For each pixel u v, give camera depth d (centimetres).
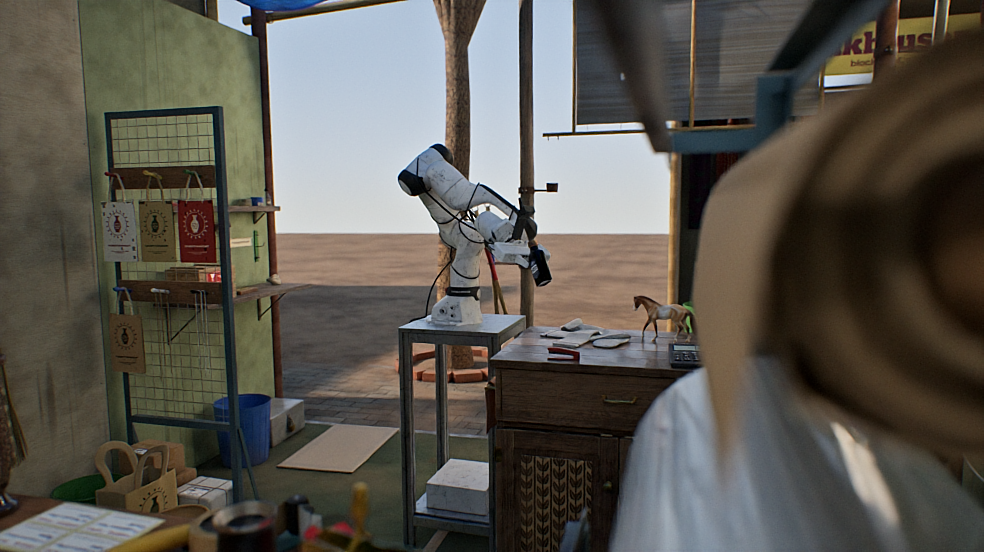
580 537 84.0
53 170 258.9
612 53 27.6
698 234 804.4
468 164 528.1
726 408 26.0
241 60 368.4
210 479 287.3
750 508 38.0
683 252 810.4
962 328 19.7
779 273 21.9
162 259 269.1
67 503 116.4
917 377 20.5
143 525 107.9
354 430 390.7
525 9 341.6
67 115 264.3
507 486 202.8
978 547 33.0
